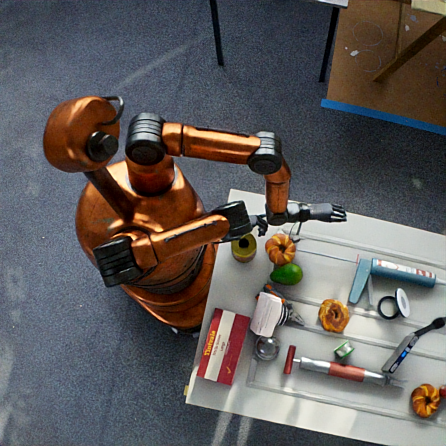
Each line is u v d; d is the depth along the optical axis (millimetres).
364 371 1988
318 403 2041
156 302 2372
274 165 1583
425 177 2761
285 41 2847
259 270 2072
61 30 2970
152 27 2919
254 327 2000
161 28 2914
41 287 2933
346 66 2812
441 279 2008
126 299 2889
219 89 2873
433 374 2003
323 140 2816
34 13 2991
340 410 2032
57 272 2927
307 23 2838
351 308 2035
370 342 2026
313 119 2823
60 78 2960
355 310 2033
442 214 2749
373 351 2026
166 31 2910
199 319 2596
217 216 1566
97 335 2898
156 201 1705
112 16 2943
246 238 1964
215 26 2507
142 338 2876
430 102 2765
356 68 2806
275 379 2057
